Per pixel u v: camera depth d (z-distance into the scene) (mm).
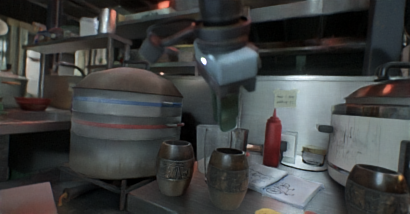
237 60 211
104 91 676
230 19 211
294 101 920
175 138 844
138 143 706
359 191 345
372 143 426
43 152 1020
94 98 681
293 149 740
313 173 654
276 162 685
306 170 670
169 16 1334
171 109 796
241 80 228
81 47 1569
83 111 700
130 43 1387
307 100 895
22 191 348
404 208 317
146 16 1503
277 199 437
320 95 872
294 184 516
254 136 1004
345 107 491
